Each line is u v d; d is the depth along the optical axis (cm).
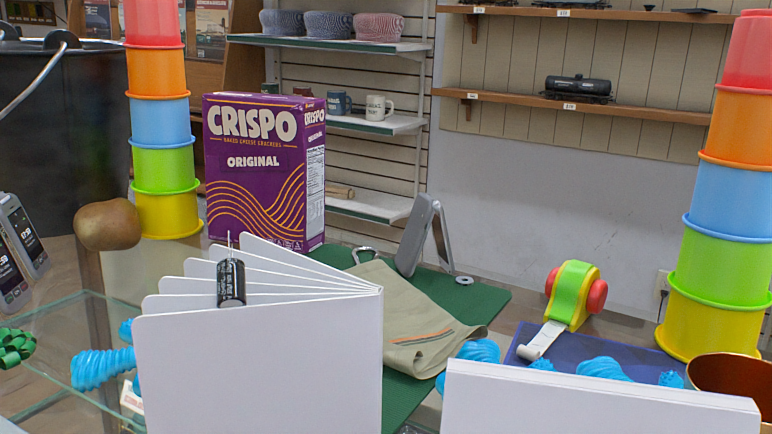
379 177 265.9
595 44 205.6
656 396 29.2
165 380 37.0
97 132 84.2
